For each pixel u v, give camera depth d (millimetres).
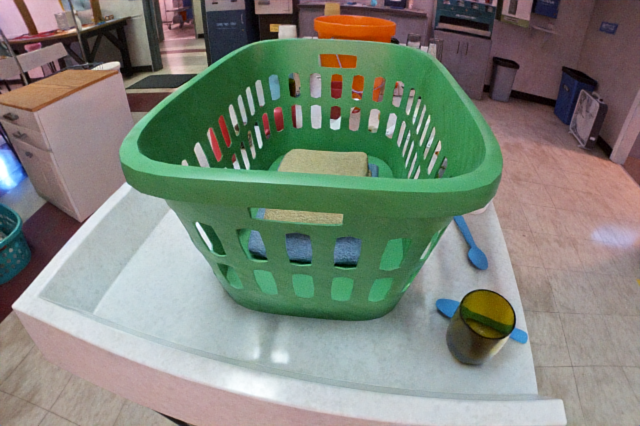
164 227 613
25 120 1461
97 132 1789
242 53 631
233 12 3475
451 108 456
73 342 347
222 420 355
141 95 3677
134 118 3106
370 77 737
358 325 462
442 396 326
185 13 8429
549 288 1512
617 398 1013
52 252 1625
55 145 1539
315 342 440
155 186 272
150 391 360
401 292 430
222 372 322
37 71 4798
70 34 3229
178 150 417
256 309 473
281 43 708
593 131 2674
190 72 4358
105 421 972
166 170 267
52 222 1831
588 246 1749
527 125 3177
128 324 443
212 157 513
